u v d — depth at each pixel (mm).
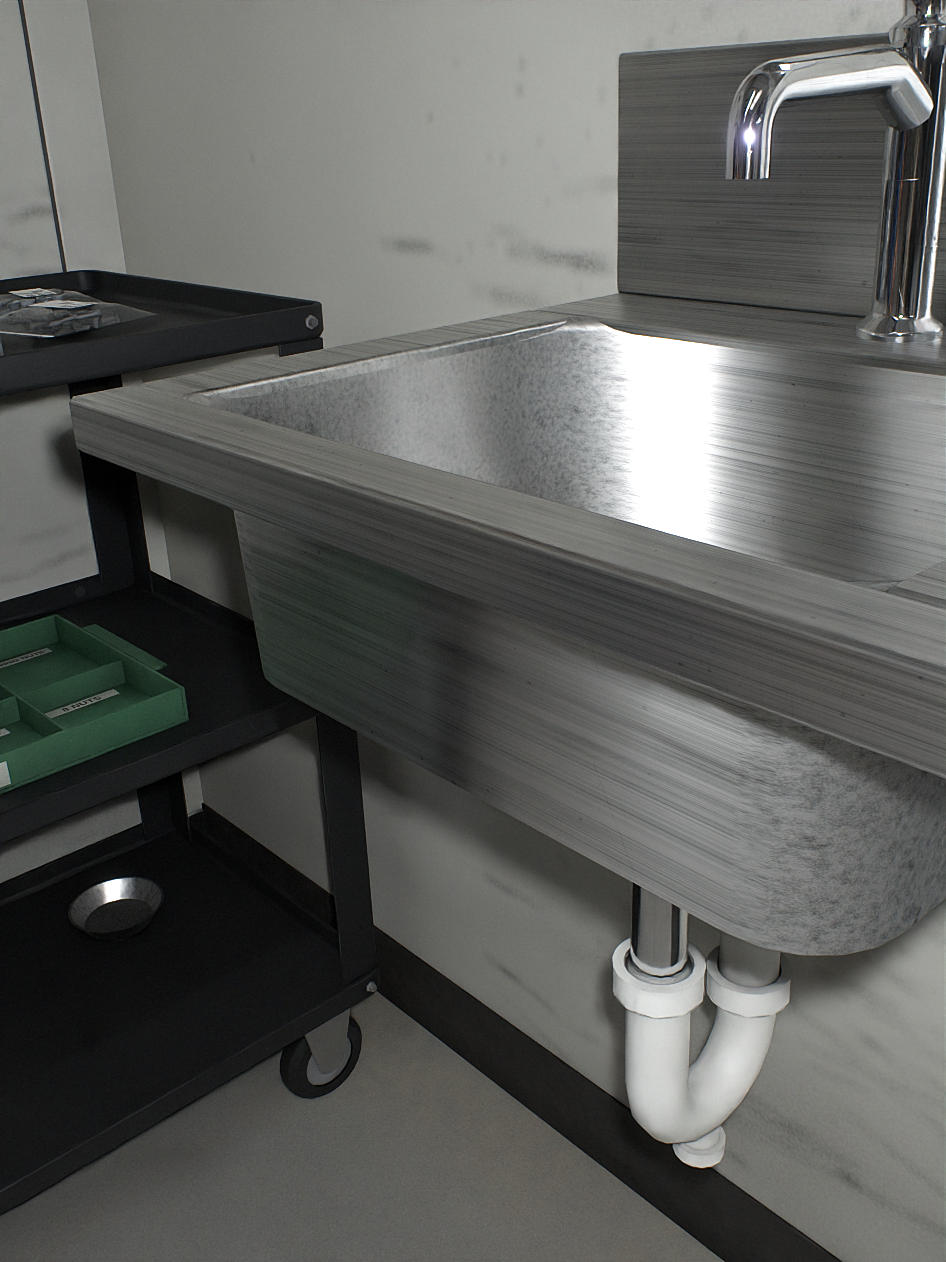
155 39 1286
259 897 1492
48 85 1364
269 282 1256
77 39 1372
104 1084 1214
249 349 1013
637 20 832
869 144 721
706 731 423
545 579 399
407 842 1371
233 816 1704
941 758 306
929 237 668
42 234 1404
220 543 1500
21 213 1382
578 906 1168
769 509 738
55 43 1358
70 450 1494
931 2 628
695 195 823
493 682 507
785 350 702
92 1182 1268
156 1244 1195
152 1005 1319
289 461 504
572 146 906
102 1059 1246
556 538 402
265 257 1249
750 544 755
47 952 1411
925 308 684
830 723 329
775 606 341
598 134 884
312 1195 1241
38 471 1475
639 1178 1214
